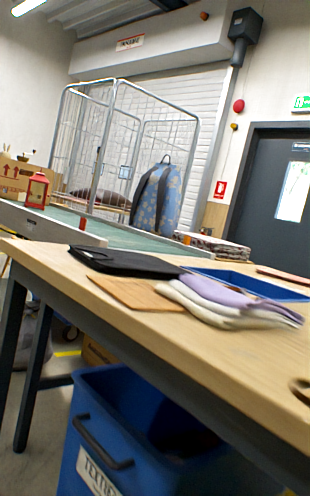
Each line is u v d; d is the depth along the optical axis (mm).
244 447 424
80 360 2358
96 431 910
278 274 1371
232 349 496
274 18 3973
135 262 894
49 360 2266
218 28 3921
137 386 1169
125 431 812
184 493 762
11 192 2283
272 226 3905
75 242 1272
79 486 951
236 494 923
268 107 3931
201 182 4377
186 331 528
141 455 788
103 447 886
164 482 739
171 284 713
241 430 429
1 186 2236
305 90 3646
